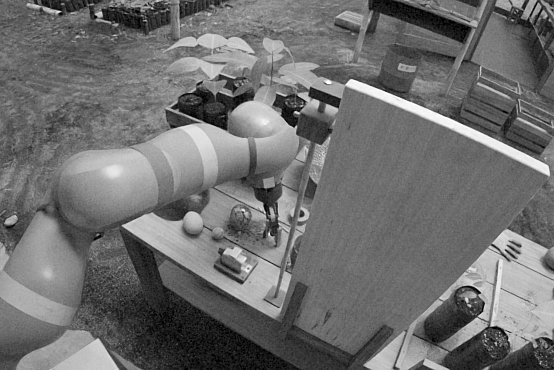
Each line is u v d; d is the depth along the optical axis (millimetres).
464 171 386
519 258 1109
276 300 914
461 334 894
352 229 544
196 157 611
